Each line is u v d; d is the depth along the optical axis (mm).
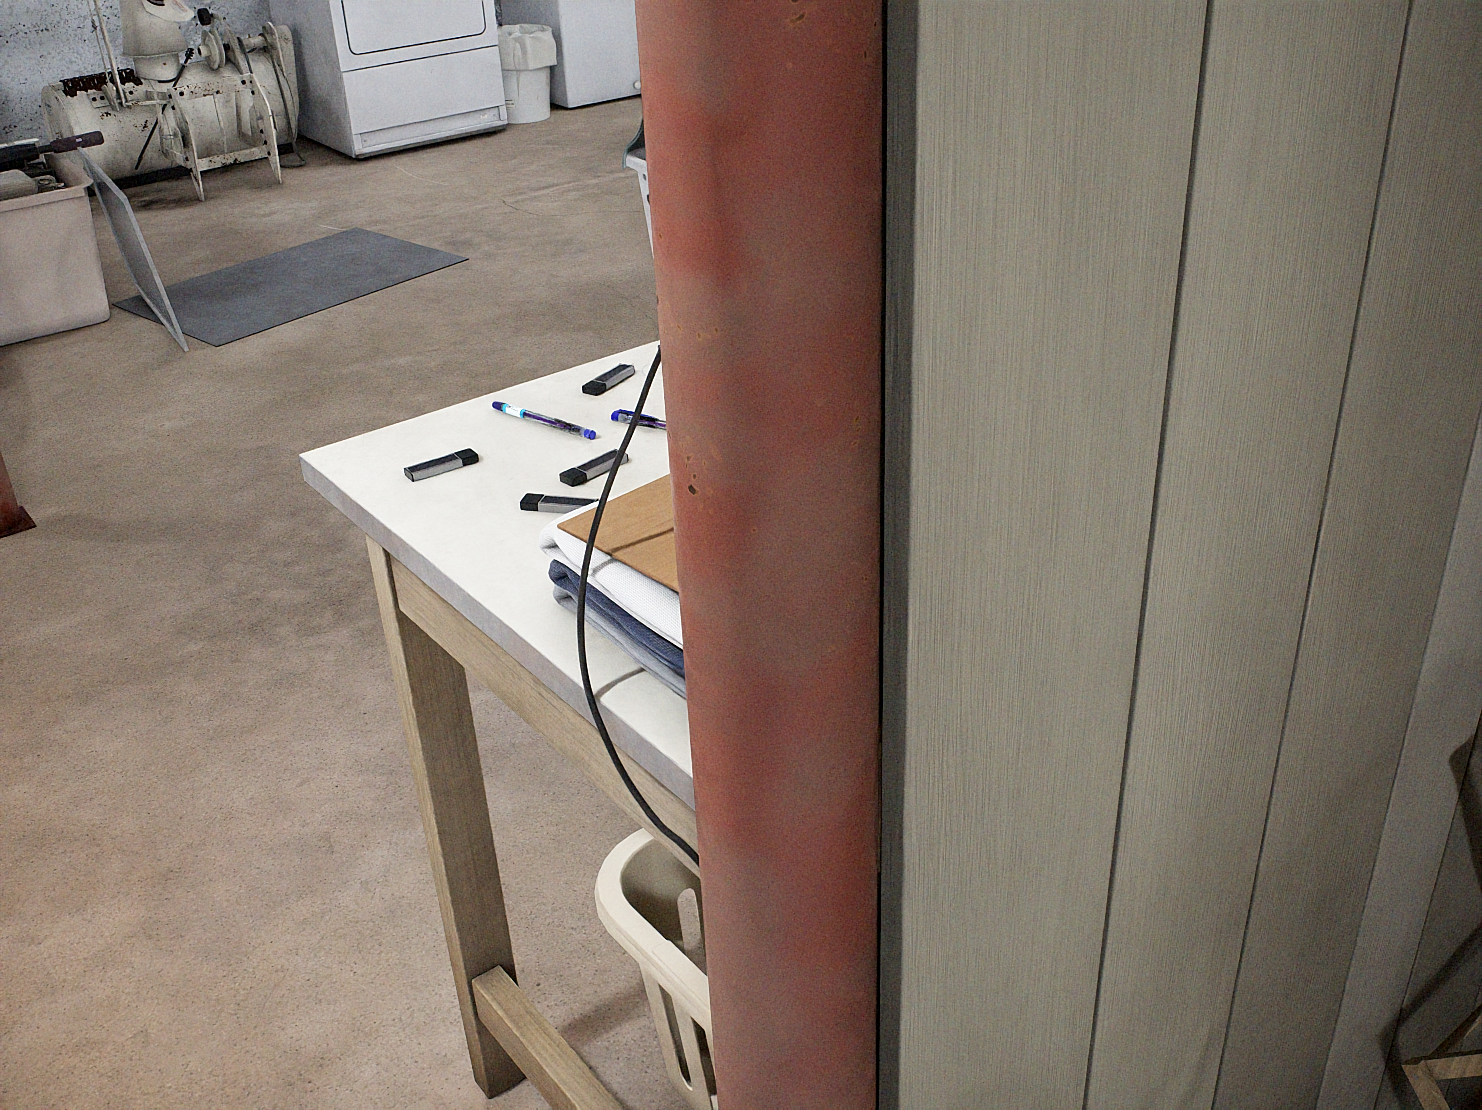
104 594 2835
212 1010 1878
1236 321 738
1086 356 670
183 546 2994
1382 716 1060
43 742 2412
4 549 3017
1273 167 708
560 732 1162
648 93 518
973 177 579
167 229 5035
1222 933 1026
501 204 5111
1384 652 1018
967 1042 850
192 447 3423
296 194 5356
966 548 668
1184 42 629
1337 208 759
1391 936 1267
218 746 2382
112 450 3429
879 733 723
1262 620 881
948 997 815
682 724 950
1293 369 792
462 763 1510
